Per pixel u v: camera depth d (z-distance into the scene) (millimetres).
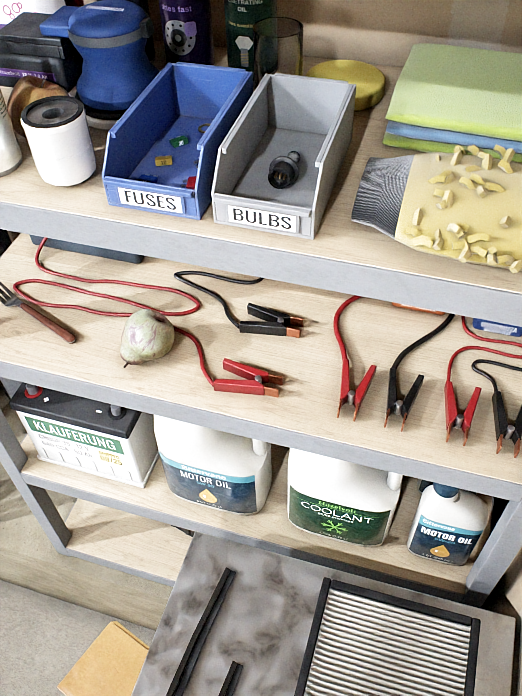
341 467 986
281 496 1211
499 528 919
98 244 705
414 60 801
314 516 1101
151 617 1638
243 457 1080
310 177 709
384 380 918
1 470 1723
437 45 824
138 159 731
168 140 766
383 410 884
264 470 1114
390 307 1012
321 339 972
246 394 908
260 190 695
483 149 720
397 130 728
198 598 965
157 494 1221
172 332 930
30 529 1609
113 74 756
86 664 1666
